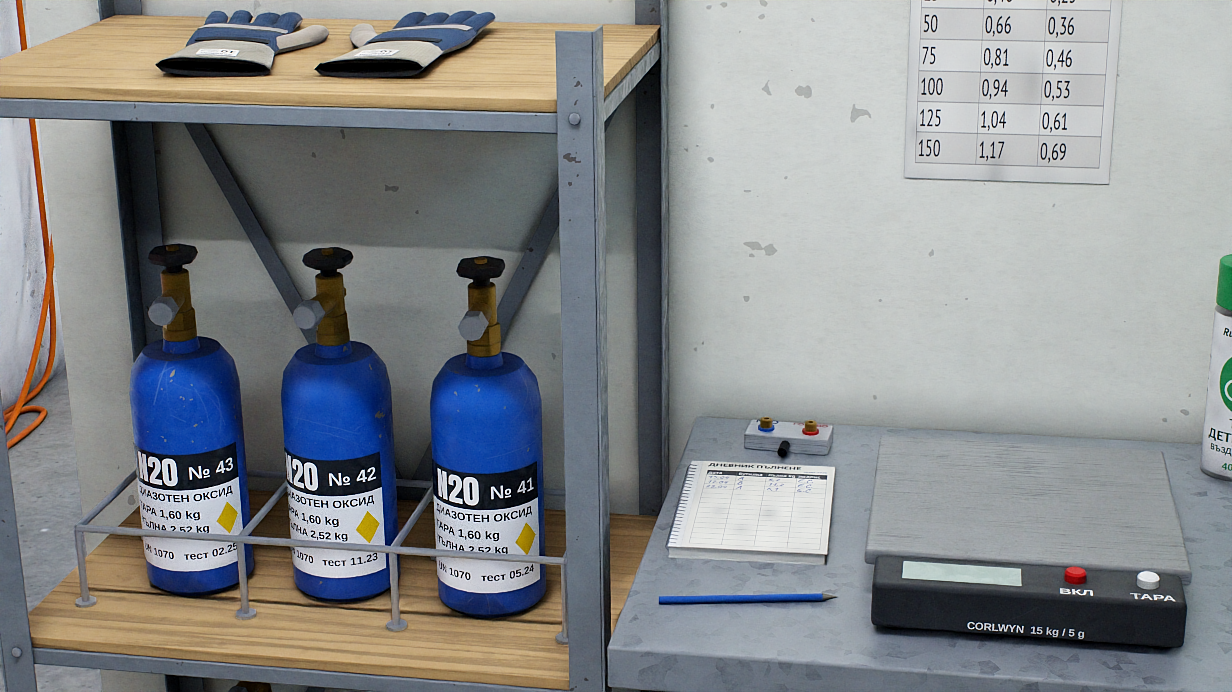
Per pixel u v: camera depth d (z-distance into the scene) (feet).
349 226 7.049
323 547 6.245
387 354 7.188
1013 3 6.357
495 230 6.951
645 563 5.831
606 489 5.772
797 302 6.831
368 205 7.009
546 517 7.122
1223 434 6.340
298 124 5.516
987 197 6.586
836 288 6.789
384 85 5.581
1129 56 6.349
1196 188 6.448
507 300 6.976
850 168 6.640
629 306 6.952
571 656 5.903
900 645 5.314
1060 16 6.343
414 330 7.137
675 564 5.822
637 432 7.106
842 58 6.523
